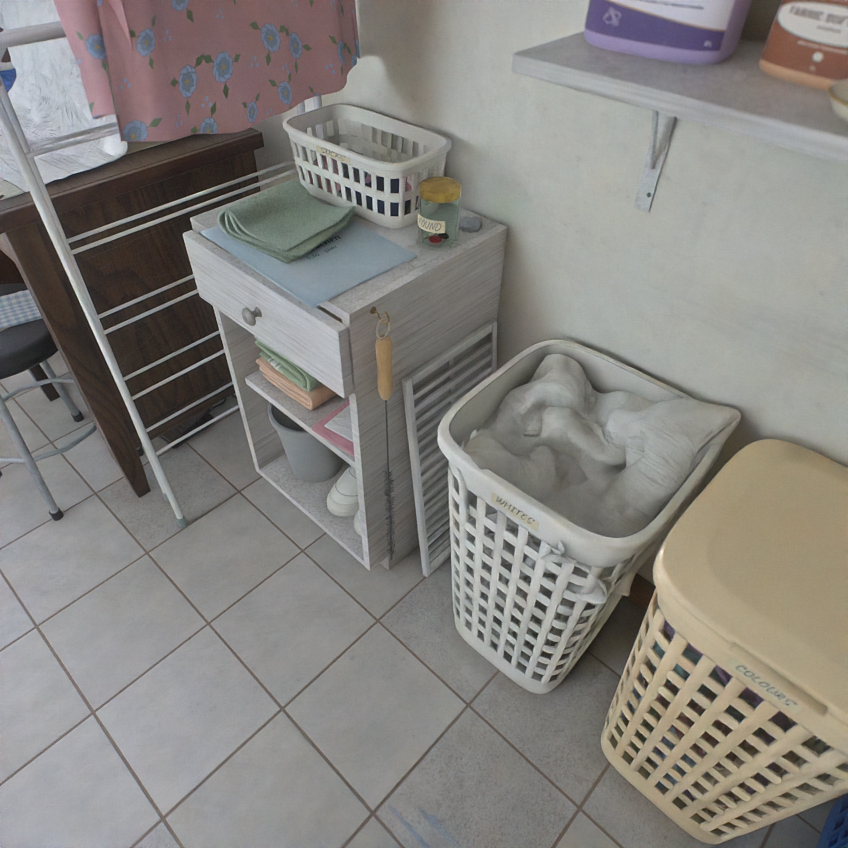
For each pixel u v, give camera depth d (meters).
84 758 1.123
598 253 0.984
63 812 1.062
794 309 0.820
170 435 1.656
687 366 0.976
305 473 1.451
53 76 1.158
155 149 1.204
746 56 0.649
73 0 0.694
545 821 1.061
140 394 1.230
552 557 0.855
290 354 1.017
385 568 1.411
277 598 1.354
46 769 1.109
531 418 1.003
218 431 1.714
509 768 1.119
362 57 1.119
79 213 1.111
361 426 1.034
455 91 1.017
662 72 0.605
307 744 1.144
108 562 1.413
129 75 0.756
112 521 1.494
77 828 1.046
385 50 1.074
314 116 1.128
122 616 1.320
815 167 0.723
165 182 1.198
